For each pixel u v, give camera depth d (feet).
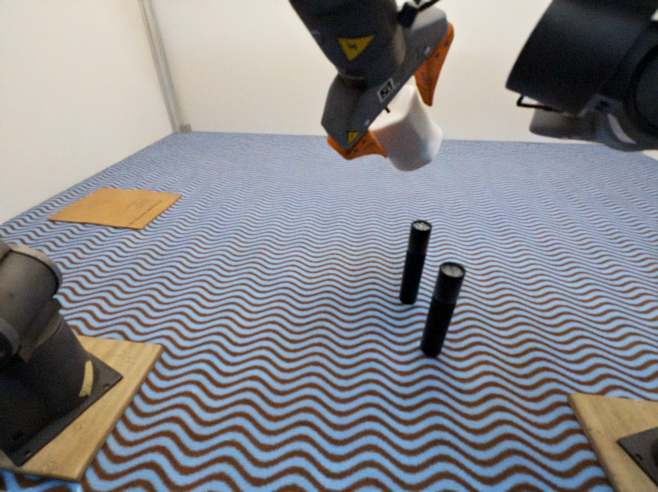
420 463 0.913
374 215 2.099
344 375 1.143
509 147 3.232
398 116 1.157
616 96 0.564
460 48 3.000
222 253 1.759
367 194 2.359
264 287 1.529
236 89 3.474
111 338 1.285
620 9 0.528
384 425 1.000
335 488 0.865
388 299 1.458
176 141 3.467
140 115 3.201
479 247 1.792
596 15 0.542
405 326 1.327
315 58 3.207
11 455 0.891
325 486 0.869
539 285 1.529
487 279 1.567
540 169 2.741
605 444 0.917
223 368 1.169
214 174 2.693
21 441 0.903
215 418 1.021
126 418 1.023
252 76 3.379
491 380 1.124
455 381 1.121
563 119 0.842
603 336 1.278
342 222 2.027
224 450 0.944
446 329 1.124
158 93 3.449
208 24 3.166
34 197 2.227
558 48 0.571
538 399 1.066
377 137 1.220
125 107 2.997
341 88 0.842
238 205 2.227
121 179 2.617
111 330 1.319
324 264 1.673
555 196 2.313
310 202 2.258
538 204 2.212
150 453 0.938
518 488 0.862
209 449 0.946
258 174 2.687
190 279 1.581
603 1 0.535
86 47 2.547
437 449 0.943
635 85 0.555
